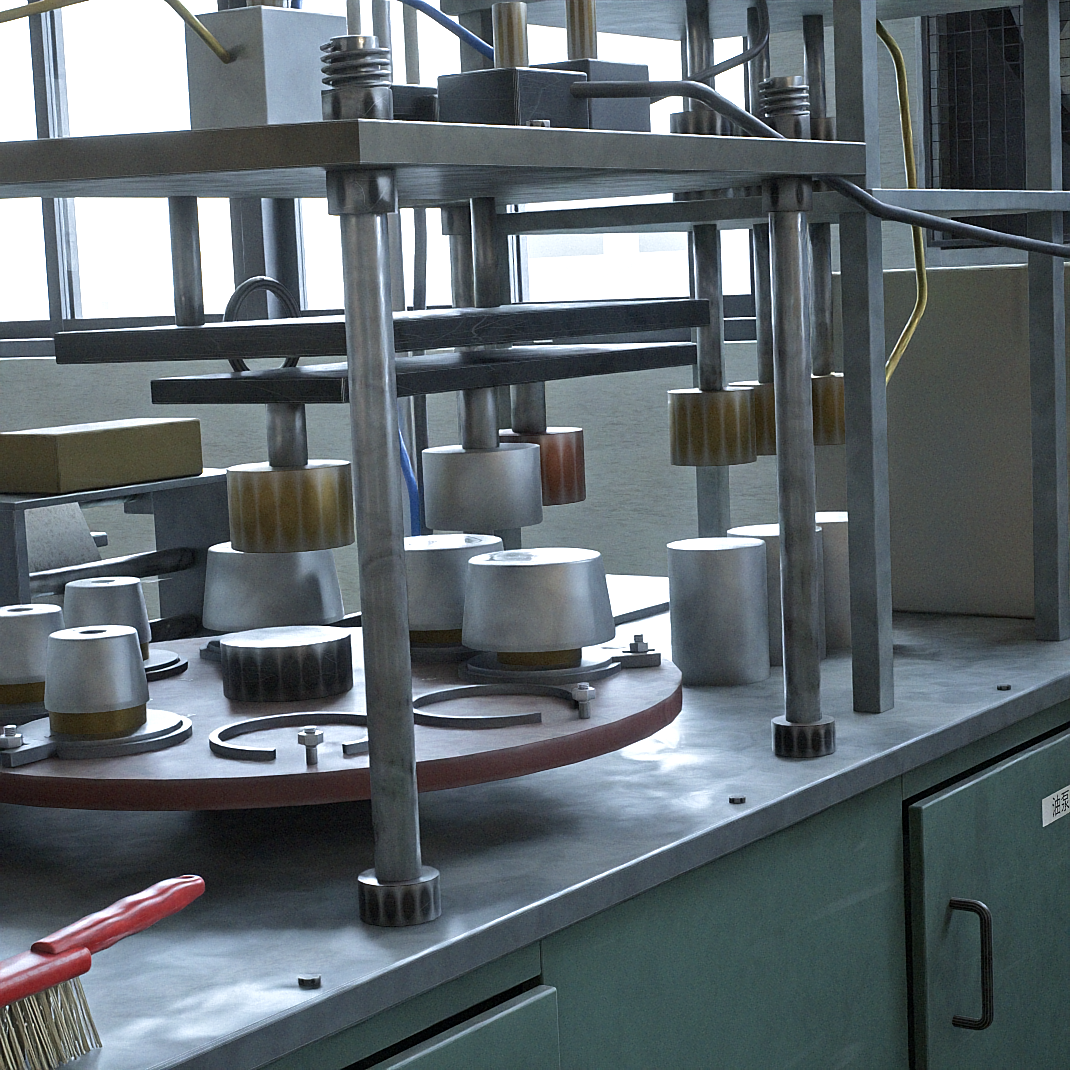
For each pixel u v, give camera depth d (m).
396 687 1.575
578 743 1.809
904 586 2.881
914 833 2.155
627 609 2.943
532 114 1.761
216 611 2.234
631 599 3.032
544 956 1.671
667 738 2.178
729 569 2.423
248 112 1.669
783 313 2.032
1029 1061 2.378
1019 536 2.780
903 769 2.107
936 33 4.006
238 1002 1.430
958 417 2.809
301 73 1.689
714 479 2.869
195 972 1.497
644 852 1.754
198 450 2.533
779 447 2.053
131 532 5.692
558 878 1.690
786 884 1.970
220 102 1.684
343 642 2.029
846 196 2.048
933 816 2.168
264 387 1.693
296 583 2.221
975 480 2.806
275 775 1.700
